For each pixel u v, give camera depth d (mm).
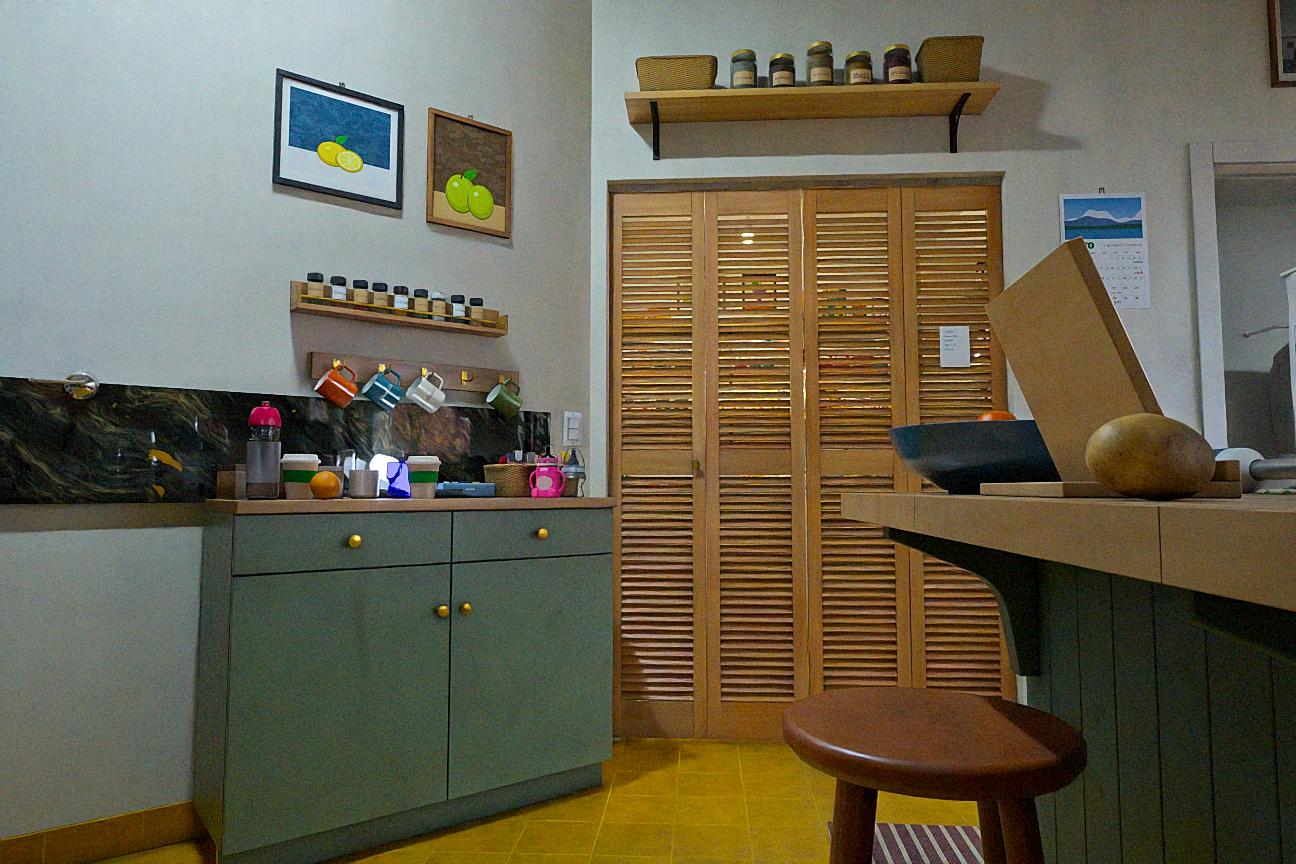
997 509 639
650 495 2994
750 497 2966
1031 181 2927
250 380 2267
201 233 2212
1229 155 2879
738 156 2996
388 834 2089
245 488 2032
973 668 2870
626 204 3061
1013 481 1031
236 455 2216
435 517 2156
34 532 1954
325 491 1996
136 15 2146
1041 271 767
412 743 2084
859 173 2965
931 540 1268
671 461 2982
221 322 2230
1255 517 341
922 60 2860
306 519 1956
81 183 2051
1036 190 2923
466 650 2189
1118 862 1013
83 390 1998
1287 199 5351
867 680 2897
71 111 2047
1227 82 2911
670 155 3012
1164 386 2849
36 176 1995
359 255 2474
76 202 2042
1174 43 2932
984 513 669
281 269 2334
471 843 2085
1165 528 408
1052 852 1205
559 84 2960
